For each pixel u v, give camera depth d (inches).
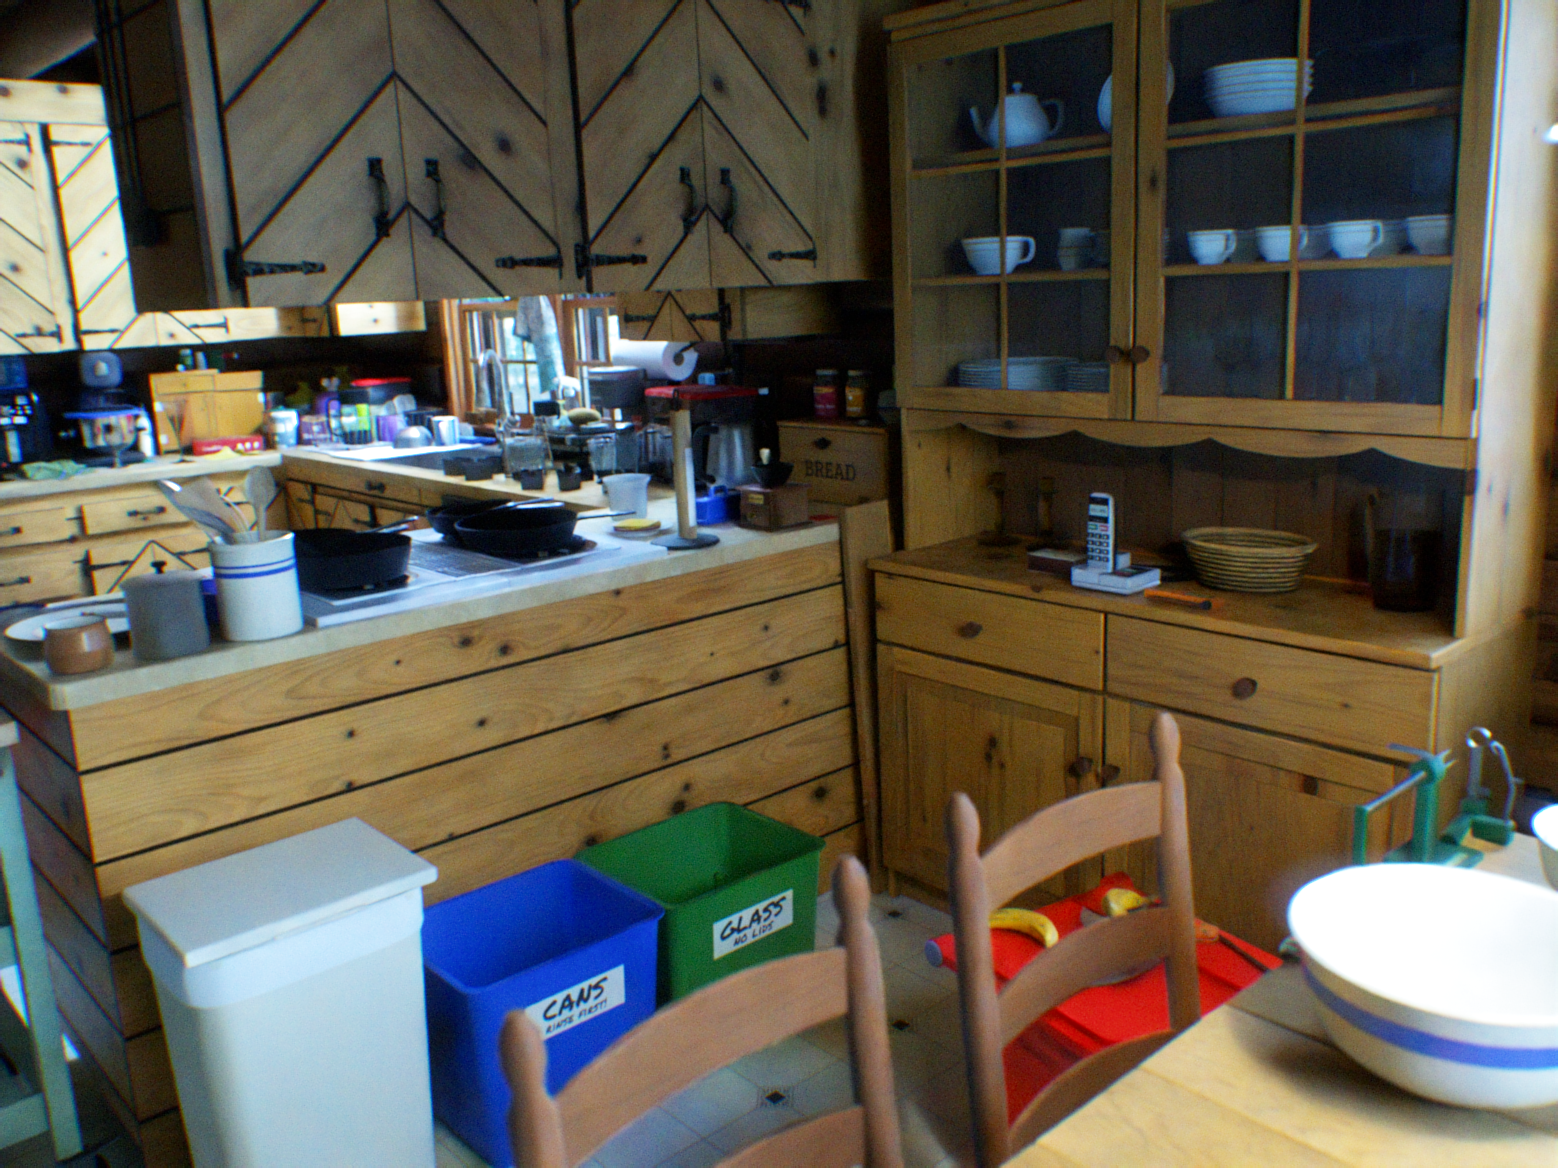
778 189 112.07
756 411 147.04
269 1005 75.87
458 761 97.60
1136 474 114.93
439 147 91.24
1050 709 105.43
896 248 113.34
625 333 145.35
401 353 217.96
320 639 89.13
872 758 123.63
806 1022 41.69
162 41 80.46
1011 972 77.86
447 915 96.36
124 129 85.97
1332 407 87.28
